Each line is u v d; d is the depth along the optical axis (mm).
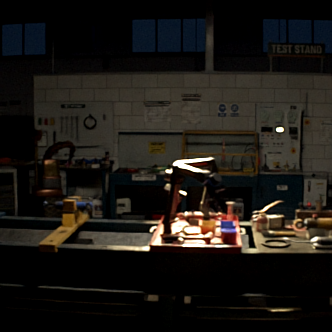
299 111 8116
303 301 3731
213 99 8563
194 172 3476
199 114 8605
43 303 3482
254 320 4011
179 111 8632
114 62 12763
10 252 3504
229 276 3377
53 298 4012
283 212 7907
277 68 12411
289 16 12289
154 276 3424
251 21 12364
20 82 13029
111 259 3440
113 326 3916
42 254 3483
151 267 3420
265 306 3855
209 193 3375
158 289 3411
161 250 3377
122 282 3448
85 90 8745
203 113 8599
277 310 3350
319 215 4070
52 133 8844
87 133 8787
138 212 8302
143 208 8839
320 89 8388
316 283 3328
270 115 8131
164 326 3359
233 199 8038
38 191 7614
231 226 3776
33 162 8487
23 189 12216
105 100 8730
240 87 8504
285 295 3272
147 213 8521
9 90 13075
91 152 8811
